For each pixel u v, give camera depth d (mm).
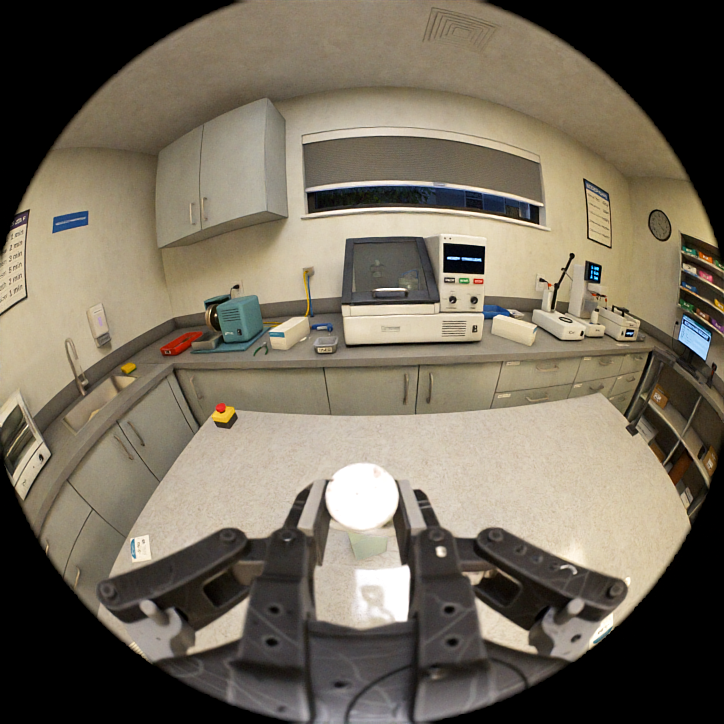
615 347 742
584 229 988
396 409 938
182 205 836
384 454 622
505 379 855
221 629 141
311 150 999
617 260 1011
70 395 493
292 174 1048
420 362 816
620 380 828
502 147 861
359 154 1008
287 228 1200
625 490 260
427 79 611
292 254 1269
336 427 739
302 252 1263
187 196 816
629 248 917
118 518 364
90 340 676
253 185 823
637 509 177
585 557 183
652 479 206
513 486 451
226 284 1356
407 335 870
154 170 860
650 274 752
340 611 237
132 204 796
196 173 759
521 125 729
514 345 844
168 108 391
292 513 72
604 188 756
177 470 521
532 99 467
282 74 516
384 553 358
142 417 670
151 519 335
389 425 733
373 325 859
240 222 1009
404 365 848
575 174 800
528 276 1224
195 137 643
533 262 1178
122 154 473
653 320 813
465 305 818
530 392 880
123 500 433
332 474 565
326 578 306
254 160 762
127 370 781
